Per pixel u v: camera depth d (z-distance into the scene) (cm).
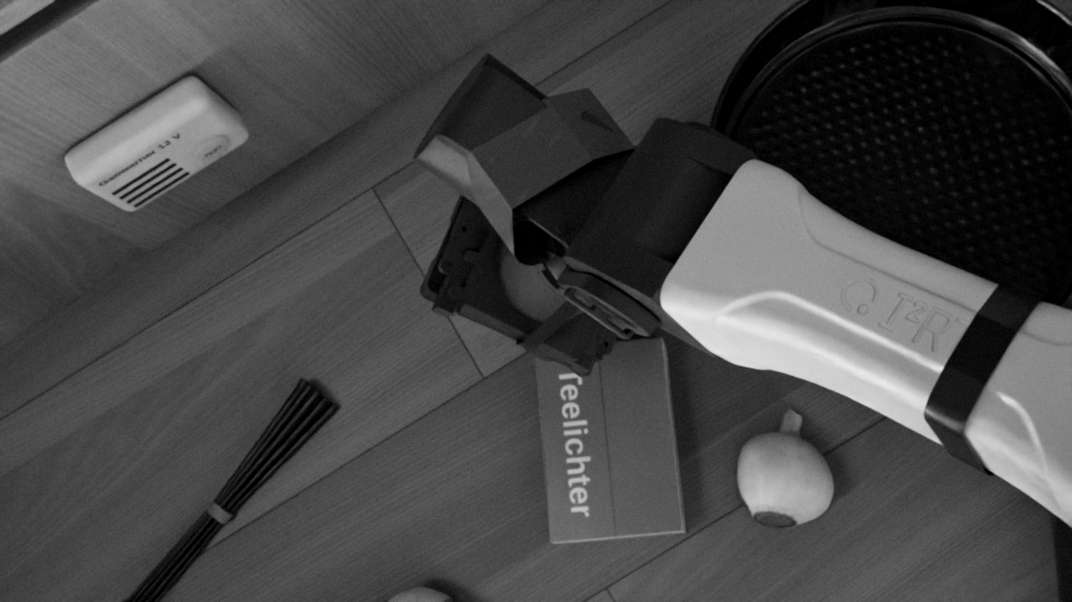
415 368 83.8
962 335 39.1
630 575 79.2
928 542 76.9
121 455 85.7
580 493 75.6
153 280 87.7
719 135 49.5
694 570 78.7
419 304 84.5
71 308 88.3
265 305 86.2
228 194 86.8
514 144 52.2
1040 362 37.3
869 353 40.7
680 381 81.0
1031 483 37.5
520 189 51.4
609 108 85.1
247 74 74.7
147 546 84.2
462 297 63.1
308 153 87.8
